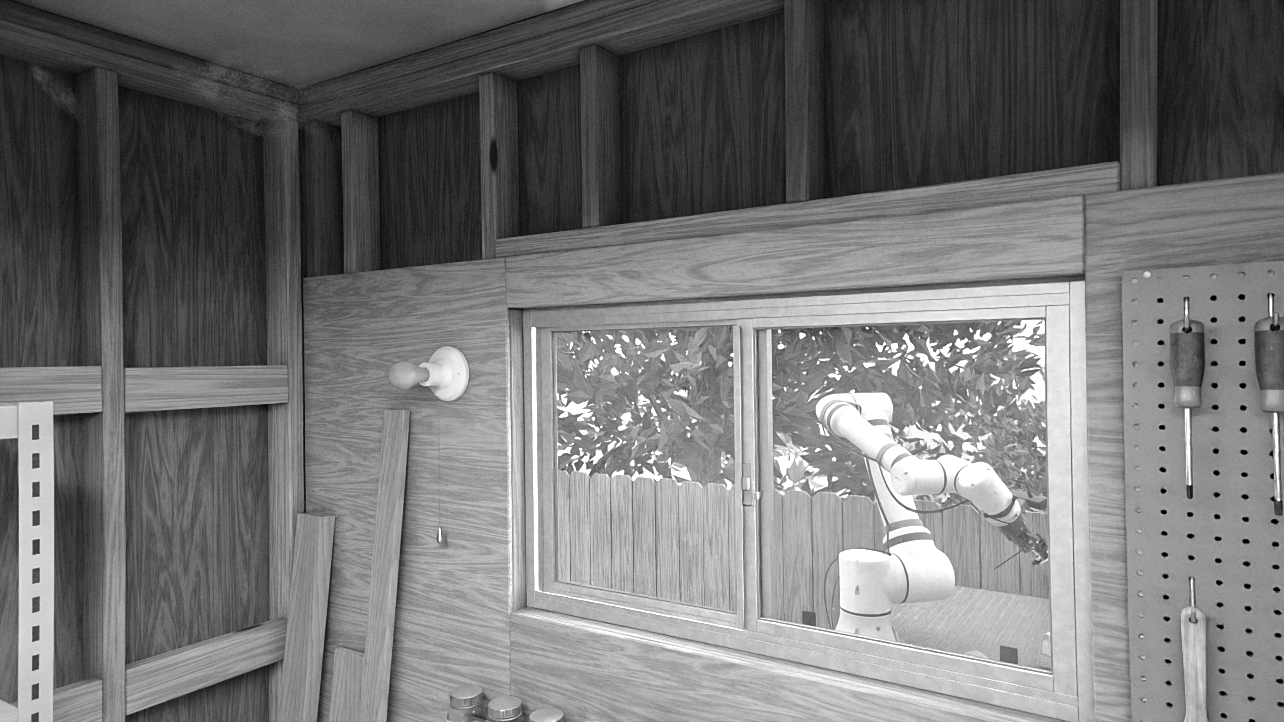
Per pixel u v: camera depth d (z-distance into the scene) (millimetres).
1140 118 1028
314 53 1730
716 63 1438
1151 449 993
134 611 1722
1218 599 960
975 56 1205
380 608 1708
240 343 1915
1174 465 980
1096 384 1044
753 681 1309
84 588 1637
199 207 1841
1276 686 933
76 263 1639
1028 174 1096
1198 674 941
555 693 1533
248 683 1927
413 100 1803
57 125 1618
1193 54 1064
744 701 1318
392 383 1562
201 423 1838
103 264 1597
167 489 1777
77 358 1639
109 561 1601
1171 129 1076
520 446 1627
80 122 1631
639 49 1520
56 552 1607
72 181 1637
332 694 1848
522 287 1572
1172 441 981
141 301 1737
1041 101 1158
